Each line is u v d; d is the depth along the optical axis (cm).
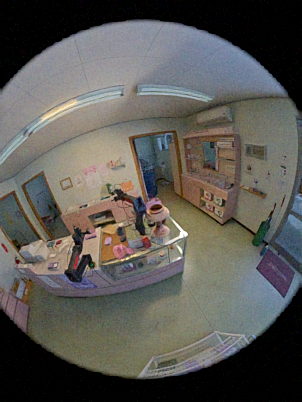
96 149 210.3
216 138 166.8
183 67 39.0
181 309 81.4
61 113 70.6
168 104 135.8
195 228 208.7
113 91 69.8
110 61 28.0
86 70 29.5
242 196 152.4
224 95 75.0
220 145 151.9
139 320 77.0
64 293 92.6
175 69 43.6
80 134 183.1
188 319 65.3
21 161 115.4
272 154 66.5
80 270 57.8
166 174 494.3
